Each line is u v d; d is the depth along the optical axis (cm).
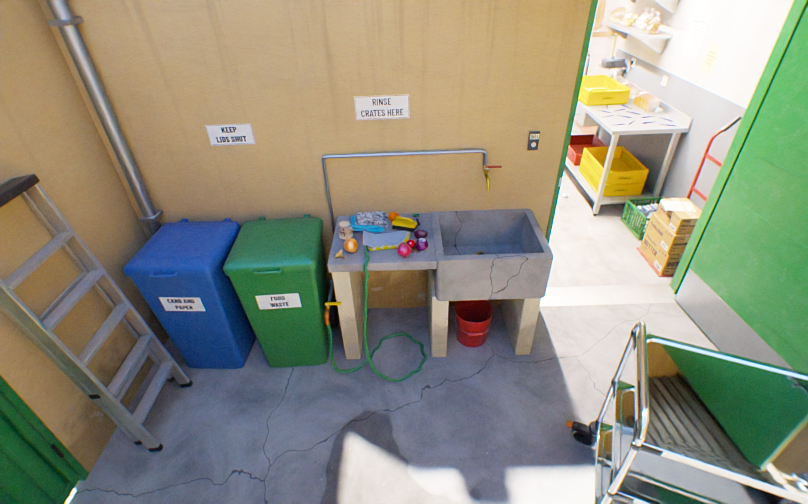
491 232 276.3
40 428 198.2
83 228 228.7
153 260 229.8
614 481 152.2
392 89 228.7
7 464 183.2
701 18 342.1
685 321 298.4
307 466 225.7
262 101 232.4
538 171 256.4
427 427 241.0
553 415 243.9
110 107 228.3
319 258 251.5
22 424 189.6
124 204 262.6
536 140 242.9
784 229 224.5
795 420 142.3
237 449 235.0
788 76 216.4
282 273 228.4
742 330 255.8
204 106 234.1
